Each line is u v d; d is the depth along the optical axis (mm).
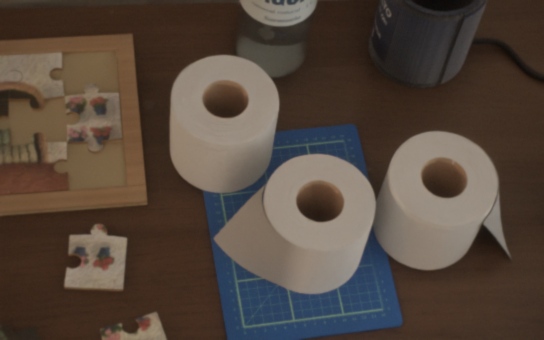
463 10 1275
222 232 1255
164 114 1340
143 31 1392
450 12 1273
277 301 1238
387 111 1366
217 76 1247
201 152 1229
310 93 1369
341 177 1200
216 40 1395
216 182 1275
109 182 1288
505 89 1395
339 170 1204
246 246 1226
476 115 1374
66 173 1283
